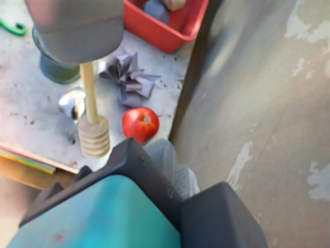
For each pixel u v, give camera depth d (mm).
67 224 75
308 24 344
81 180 100
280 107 325
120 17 127
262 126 342
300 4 380
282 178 275
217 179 386
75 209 81
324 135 250
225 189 99
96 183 88
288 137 292
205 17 839
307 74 306
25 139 414
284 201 261
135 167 95
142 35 559
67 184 903
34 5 106
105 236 65
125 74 505
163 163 138
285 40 376
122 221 71
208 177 411
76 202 84
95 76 500
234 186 343
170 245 85
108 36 131
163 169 134
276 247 247
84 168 112
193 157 490
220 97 493
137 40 569
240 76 455
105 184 83
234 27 576
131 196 81
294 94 312
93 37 128
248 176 326
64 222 78
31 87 445
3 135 403
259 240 96
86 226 68
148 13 547
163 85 555
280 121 315
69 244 67
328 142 243
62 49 126
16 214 1020
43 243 75
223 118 447
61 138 436
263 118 347
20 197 1044
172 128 673
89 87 160
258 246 91
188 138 550
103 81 503
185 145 549
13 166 858
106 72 503
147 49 572
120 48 544
